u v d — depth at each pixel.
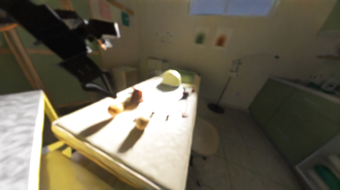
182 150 0.398
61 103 1.201
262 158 1.142
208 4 1.710
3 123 0.383
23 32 0.838
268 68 1.682
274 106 1.432
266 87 1.697
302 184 0.949
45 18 0.131
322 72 1.411
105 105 0.591
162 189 0.288
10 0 0.108
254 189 0.858
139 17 2.139
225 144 1.235
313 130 0.939
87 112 0.518
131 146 0.382
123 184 0.757
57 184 0.311
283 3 1.360
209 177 0.882
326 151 0.848
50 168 0.342
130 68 1.925
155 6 1.940
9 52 0.800
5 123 0.385
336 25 1.133
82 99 1.312
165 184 0.295
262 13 1.528
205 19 1.728
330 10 1.235
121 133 0.429
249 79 1.840
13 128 0.373
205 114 1.773
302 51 1.470
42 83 1.030
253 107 1.871
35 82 1.058
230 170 0.965
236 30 1.637
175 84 0.984
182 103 0.746
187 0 1.720
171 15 1.896
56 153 0.398
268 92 1.620
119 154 0.351
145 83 1.026
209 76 2.078
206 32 1.784
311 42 1.405
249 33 1.595
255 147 1.270
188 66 2.158
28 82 0.945
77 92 1.245
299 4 1.314
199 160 1.002
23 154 0.303
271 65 1.653
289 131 1.144
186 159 0.372
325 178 0.802
